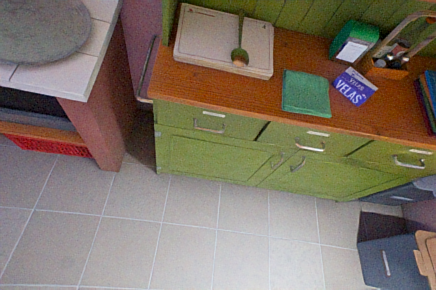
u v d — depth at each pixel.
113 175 1.566
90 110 0.962
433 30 1.070
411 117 1.009
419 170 1.168
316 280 1.543
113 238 1.424
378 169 1.197
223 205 1.618
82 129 1.104
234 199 1.649
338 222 1.725
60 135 1.275
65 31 0.908
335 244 1.658
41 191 1.459
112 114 1.233
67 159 1.556
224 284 1.435
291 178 1.411
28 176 1.480
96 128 1.084
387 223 1.793
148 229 1.475
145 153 1.664
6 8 0.898
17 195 1.432
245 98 0.899
